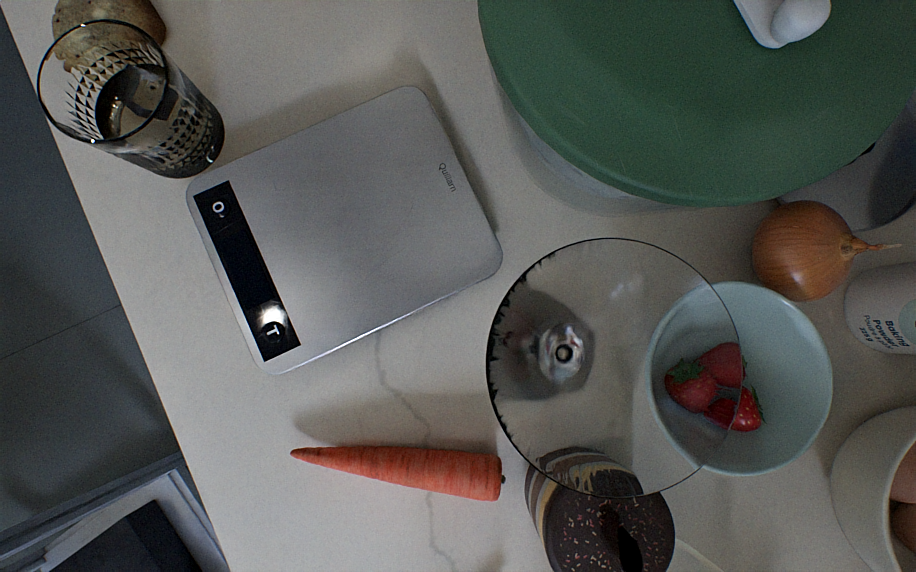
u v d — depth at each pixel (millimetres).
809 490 328
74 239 1268
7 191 1279
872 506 262
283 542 321
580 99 204
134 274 339
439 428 330
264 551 321
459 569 321
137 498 1060
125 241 341
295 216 324
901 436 265
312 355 314
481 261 322
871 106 206
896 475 284
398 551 322
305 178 326
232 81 354
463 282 320
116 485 905
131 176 346
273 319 316
